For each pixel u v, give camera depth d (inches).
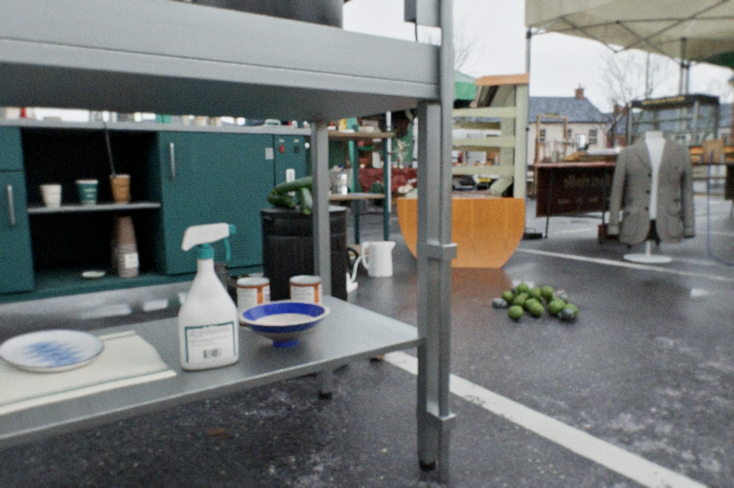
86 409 32.94
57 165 116.24
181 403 35.12
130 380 37.34
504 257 147.77
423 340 46.59
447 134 42.82
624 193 243.56
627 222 156.35
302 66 36.28
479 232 148.03
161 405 34.40
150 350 43.64
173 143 100.03
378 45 39.55
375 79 39.70
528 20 199.22
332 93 39.11
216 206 105.82
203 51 32.51
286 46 35.49
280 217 69.01
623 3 217.95
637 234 154.68
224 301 39.61
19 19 27.23
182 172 101.48
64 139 116.49
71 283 96.80
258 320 45.94
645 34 247.40
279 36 35.15
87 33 28.98
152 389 35.87
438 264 46.26
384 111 51.27
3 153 85.52
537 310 97.29
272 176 111.86
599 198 233.33
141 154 110.74
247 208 109.48
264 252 72.22
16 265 88.02
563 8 186.68
